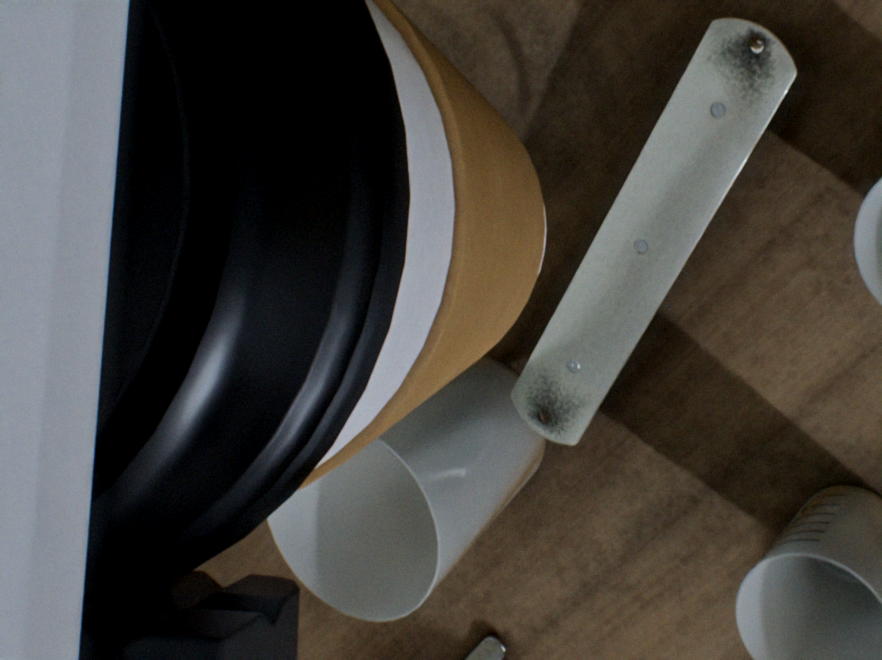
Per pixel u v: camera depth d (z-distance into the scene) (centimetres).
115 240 7.0
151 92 7.0
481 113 12.1
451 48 37.9
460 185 10.0
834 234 33.5
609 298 34.9
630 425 38.3
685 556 38.6
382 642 46.2
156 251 6.9
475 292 11.0
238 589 9.1
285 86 7.0
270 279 6.8
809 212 33.7
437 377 11.3
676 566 38.9
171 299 6.6
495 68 37.3
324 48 7.6
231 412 6.9
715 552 38.0
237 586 9.2
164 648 7.8
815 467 35.6
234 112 6.6
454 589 43.7
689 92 32.0
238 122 6.6
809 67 32.6
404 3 38.3
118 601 8.9
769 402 35.8
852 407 34.6
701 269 35.7
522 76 36.8
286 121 6.9
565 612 41.6
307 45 7.4
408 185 8.0
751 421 36.2
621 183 36.3
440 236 9.5
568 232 37.6
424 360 10.0
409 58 9.7
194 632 7.9
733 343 35.8
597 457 39.2
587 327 35.6
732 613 38.3
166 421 6.6
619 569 40.0
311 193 7.1
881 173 32.4
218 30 6.7
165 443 6.6
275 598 8.9
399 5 38.4
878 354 33.8
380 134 7.8
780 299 34.8
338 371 7.6
